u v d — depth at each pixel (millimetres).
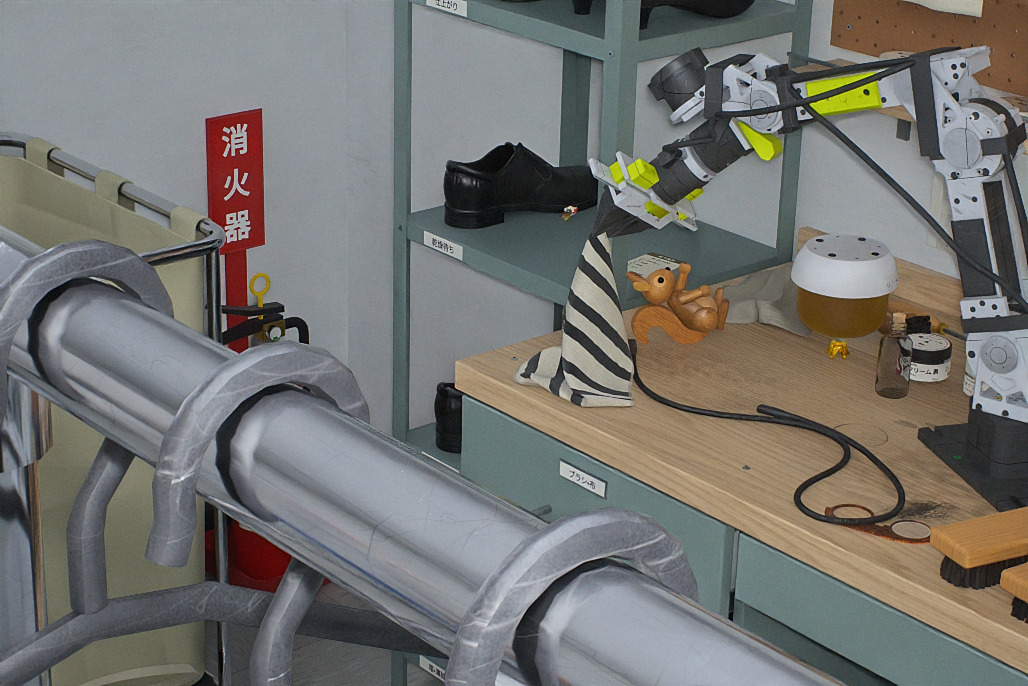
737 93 2355
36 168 3250
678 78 2407
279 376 370
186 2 3493
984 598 2071
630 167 2413
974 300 2268
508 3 2847
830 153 2925
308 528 347
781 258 2987
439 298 3697
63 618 443
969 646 2066
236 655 3538
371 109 3723
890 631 2137
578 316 2502
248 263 3740
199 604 465
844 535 2188
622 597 305
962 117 2213
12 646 479
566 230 3065
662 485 2352
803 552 2204
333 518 343
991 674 2047
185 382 378
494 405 2555
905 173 2831
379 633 509
